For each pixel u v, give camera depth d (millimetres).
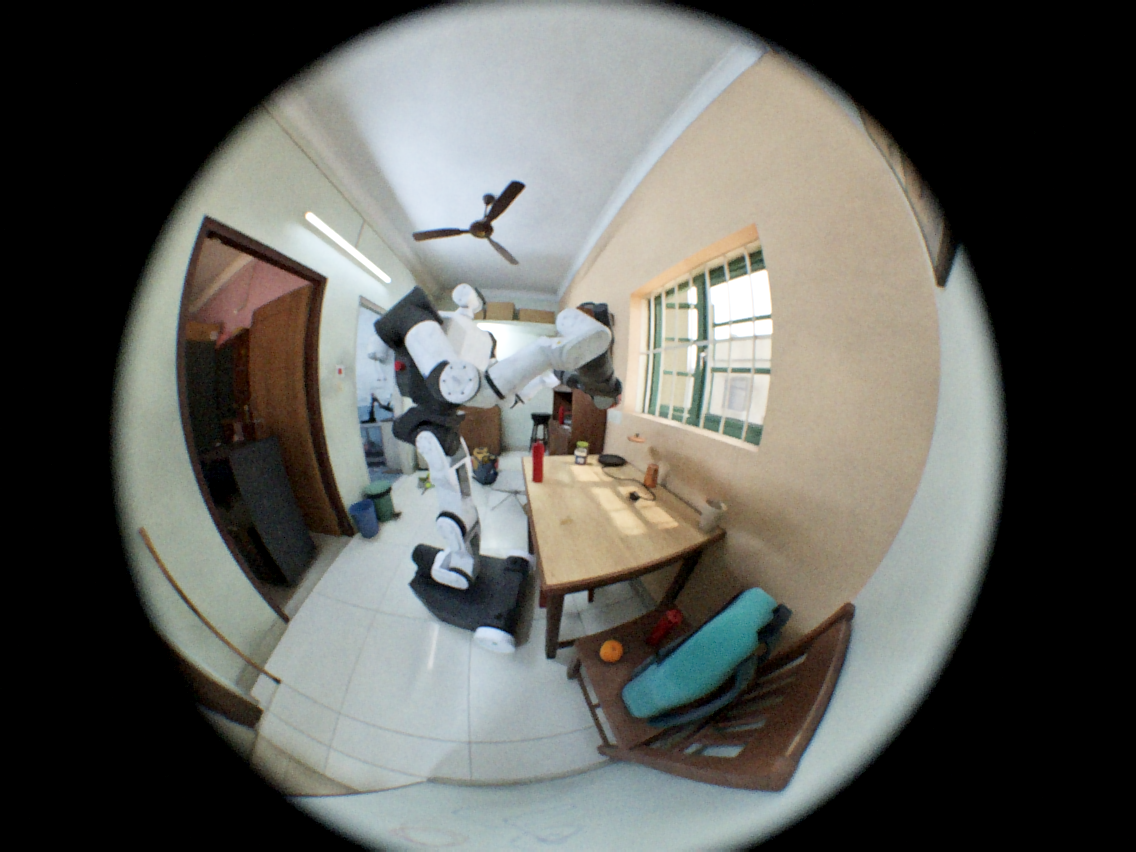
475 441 3130
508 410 3448
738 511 503
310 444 796
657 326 1127
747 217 262
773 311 330
